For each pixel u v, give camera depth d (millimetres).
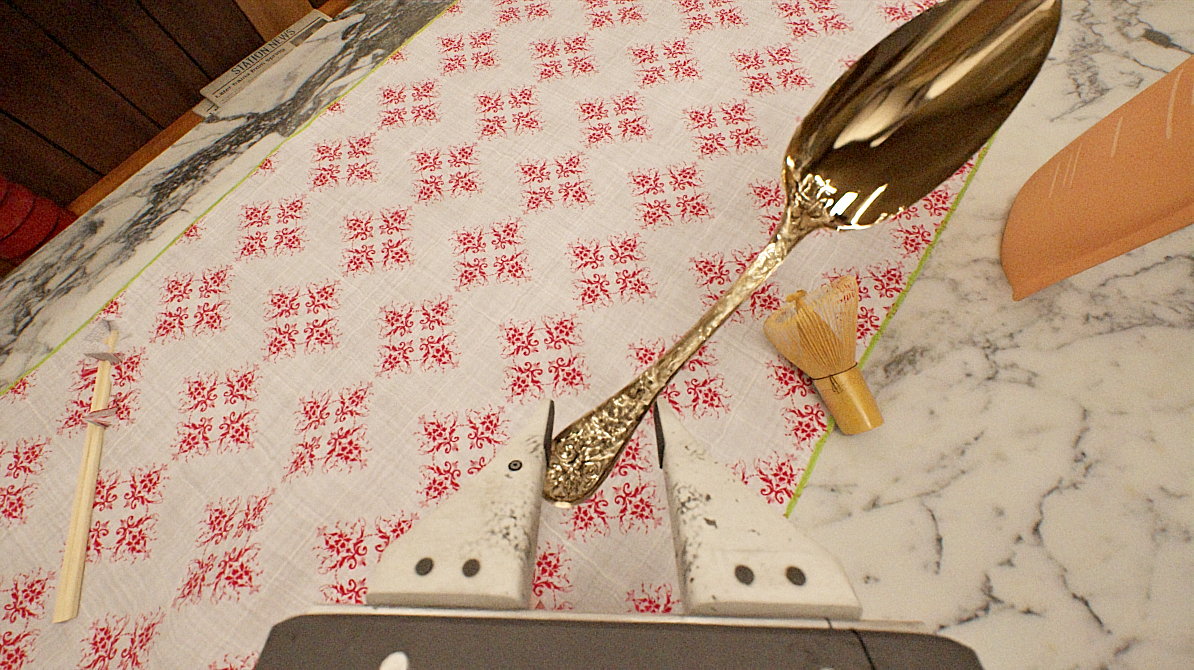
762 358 300
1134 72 370
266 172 403
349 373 321
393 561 110
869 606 245
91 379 335
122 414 321
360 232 368
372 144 405
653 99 397
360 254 361
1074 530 251
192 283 364
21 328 362
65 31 474
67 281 377
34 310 368
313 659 89
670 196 359
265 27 618
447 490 285
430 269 349
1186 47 375
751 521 115
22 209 450
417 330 329
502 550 111
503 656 88
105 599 277
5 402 336
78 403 331
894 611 243
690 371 302
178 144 430
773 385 293
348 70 451
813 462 273
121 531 292
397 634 92
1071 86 369
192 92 589
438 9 477
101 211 404
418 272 349
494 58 439
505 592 103
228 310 351
